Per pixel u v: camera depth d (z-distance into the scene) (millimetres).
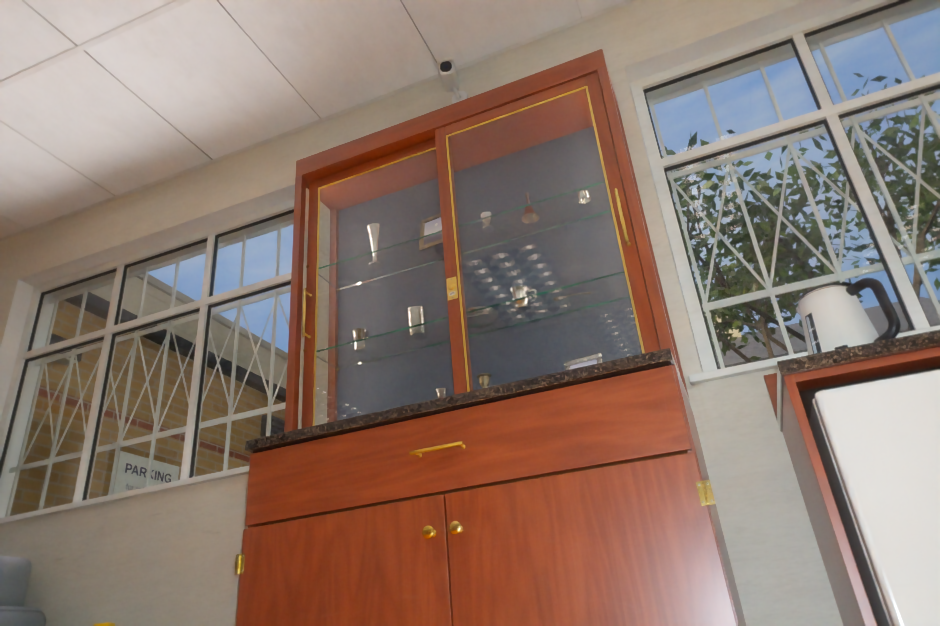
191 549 2419
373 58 2779
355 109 3019
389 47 2737
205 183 3223
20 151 3111
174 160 3232
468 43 2750
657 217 2226
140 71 2758
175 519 2499
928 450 1237
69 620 2502
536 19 2674
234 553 2343
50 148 3107
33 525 2762
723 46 2480
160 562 2448
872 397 1303
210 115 2993
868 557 1236
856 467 1268
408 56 2784
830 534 1347
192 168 3286
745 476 1819
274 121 3053
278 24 2605
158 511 2545
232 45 2676
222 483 2482
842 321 1553
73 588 2554
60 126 2992
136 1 2482
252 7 2535
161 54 2691
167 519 2513
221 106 2951
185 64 2741
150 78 2792
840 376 1394
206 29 2604
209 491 2490
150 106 2925
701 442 1896
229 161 3219
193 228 3215
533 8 2627
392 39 2704
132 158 3199
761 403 1876
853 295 1593
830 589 1652
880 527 1218
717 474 1847
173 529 2485
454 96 2795
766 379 1856
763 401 1876
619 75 2521
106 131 3036
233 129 3078
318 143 3025
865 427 1288
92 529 2634
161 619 2351
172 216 3219
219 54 2709
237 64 2758
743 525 1776
